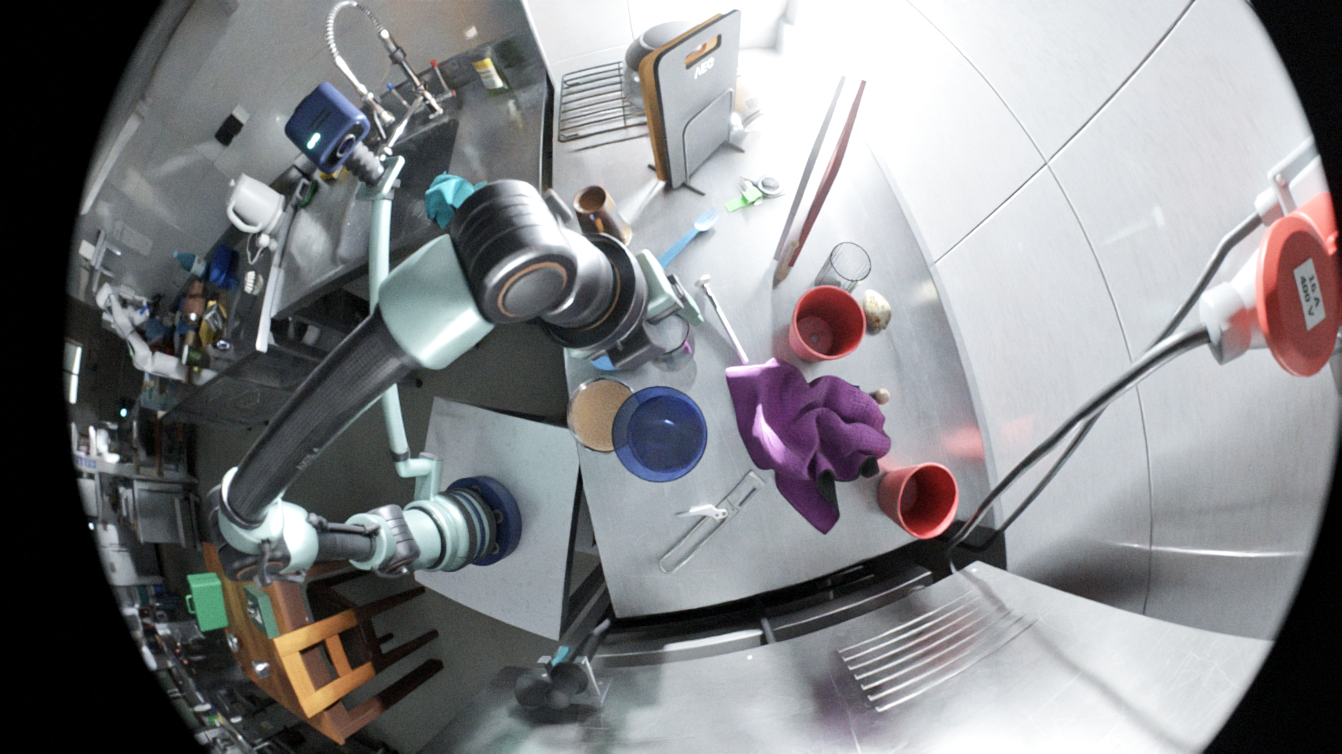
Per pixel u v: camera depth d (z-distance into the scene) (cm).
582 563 122.9
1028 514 35.1
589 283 16.3
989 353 42.0
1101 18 10.5
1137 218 16.3
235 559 7.2
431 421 64.1
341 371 10.4
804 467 47.2
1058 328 29.3
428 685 100.1
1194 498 10.7
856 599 47.1
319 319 78.7
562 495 61.0
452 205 64.2
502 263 11.3
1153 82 9.1
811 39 62.9
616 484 51.7
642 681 32.8
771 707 24.9
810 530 49.7
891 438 53.0
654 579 48.0
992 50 25.2
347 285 68.8
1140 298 17.8
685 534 49.8
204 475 113.6
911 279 54.7
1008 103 26.9
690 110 50.0
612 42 69.2
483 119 72.4
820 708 22.9
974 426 44.4
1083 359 26.1
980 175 35.8
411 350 11.1
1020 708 12.1
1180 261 12.6
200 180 37.5
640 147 67.5
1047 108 22.1
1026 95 24.0
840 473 50.0
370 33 47.9
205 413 77.9
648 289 22.4
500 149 69.0
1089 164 19.9
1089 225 22.2
